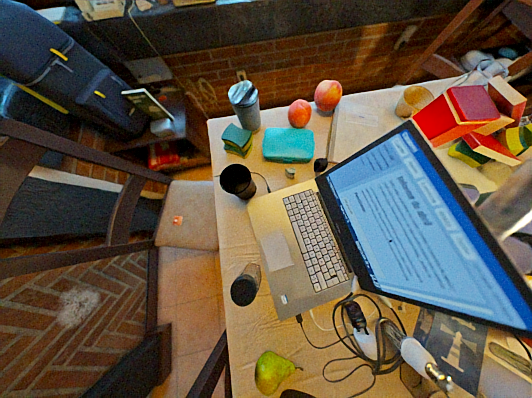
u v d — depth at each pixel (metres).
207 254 1.047
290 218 0.352
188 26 0.668
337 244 0.335
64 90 0.521
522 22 0.687
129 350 0.768
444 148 0.416
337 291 0.309
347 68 1.147
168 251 1.054
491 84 0.353
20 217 0.460
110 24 0.615
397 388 0.277
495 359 0.288
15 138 0.317
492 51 0.984
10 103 0.494
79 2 0.556
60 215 0.548
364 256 0.287
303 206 0.360
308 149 0.379
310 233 0.342
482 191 0.380
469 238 0.168
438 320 0.282
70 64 0.519
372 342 0.262
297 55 0.978
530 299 0.141
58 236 0.538
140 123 0.750
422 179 0.194
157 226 0.681
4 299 0.462
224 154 0.414
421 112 0.317
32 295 0.513
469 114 0.248
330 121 0.443
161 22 0.639
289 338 0.299
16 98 0.509
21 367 0.467
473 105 0.253
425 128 0.311
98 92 0.566
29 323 0.496
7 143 0.310
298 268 0.322
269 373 0.245
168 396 0.842
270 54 0.940
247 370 0.285
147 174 0.604
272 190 0.385
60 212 0.550
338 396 0.275
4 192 0.316
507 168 0.397
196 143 0.921
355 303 0.301
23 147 0.329
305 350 0.294
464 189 0.284
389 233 0.240
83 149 0.417
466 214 0.167
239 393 0.274
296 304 0.303
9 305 0.468
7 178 0.318
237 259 0.339
